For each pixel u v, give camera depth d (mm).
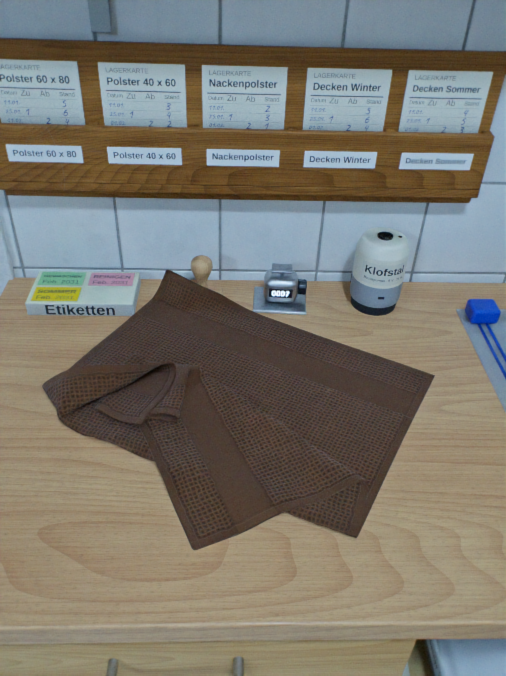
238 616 550
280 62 766
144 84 776
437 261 970
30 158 812
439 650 1063
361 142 810
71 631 542
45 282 910
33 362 806
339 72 774
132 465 678
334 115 805
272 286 894
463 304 939
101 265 958
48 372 792
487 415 756
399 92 792
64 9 739
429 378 801
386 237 859
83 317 884
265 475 663
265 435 705
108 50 752
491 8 751
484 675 1037
